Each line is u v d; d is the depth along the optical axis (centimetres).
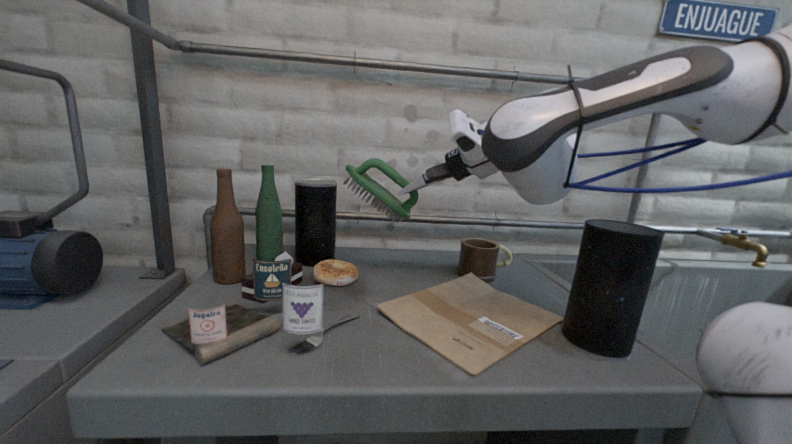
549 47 90.3
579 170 99.4
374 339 52.8
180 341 47.1
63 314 68.5
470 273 76.9
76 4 78.7
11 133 85.0
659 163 101.4
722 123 37.0
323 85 87.8
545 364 49.3
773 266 106.8
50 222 74.0
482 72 85.7
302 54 81.3
